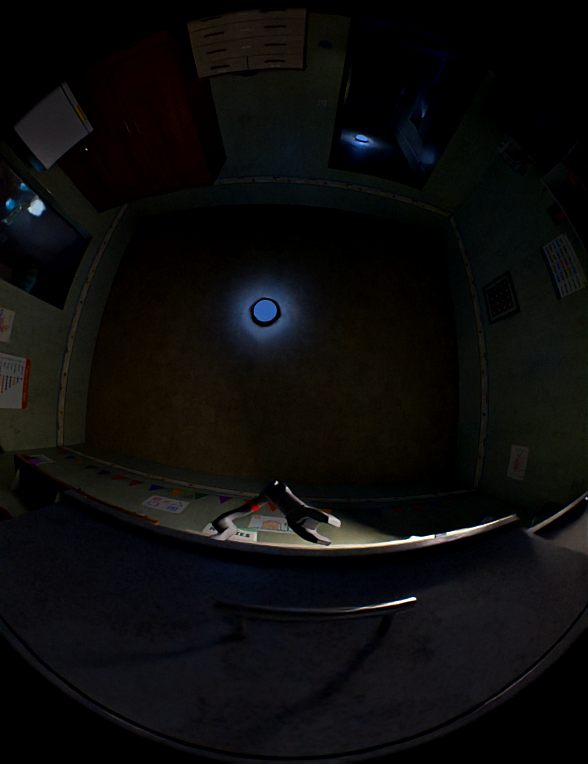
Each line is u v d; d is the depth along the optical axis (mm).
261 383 2327
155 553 215
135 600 124
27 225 1134
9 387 1056
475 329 2044
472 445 1989
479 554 209
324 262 2477
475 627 85
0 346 899
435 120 1292
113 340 2358
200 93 687
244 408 2300
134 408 2280
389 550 259
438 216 2234
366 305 2428
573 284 683
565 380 888
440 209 2095
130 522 253
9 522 106
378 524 1311
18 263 1741
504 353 1608
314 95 905
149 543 232
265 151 1682
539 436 1117
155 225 2543
